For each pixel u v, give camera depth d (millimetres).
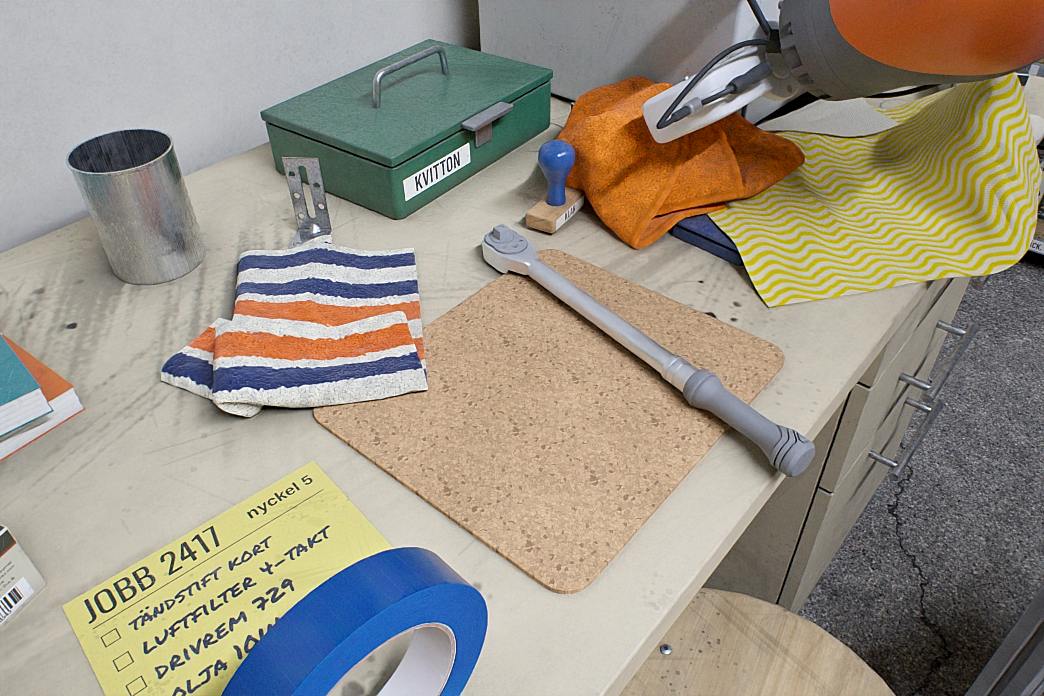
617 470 469
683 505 452
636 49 788
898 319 593
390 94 761
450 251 661
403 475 468
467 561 426
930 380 1623
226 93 790
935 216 682
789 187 695
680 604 416
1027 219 645
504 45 912
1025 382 1613
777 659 661
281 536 439
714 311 592
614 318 550
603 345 558
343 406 515
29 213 692
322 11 836
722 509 450
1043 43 462
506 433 493
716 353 549
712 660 662
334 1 842
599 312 558
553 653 384
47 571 426
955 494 1395
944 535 1329
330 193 739
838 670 653
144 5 695
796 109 868
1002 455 1463
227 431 504
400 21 922
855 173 733
